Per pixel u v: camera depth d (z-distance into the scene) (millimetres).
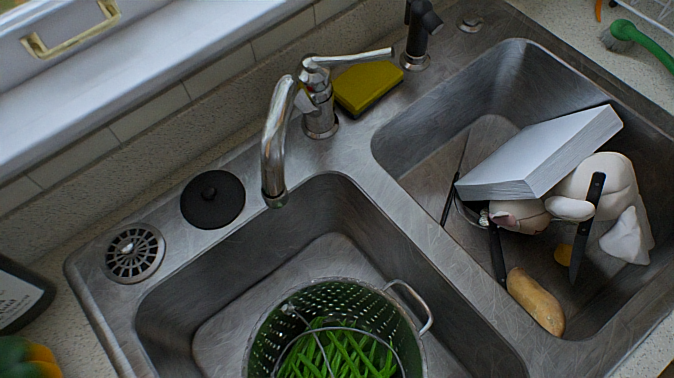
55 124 535
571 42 808
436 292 677
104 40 594
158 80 570
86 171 616
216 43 588
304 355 719
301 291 708
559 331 633
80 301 634
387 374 706
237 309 814
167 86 627
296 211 751
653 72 769
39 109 547
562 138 742
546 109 870
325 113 689
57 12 539
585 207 674
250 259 760
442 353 763
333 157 722
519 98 909
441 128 893
